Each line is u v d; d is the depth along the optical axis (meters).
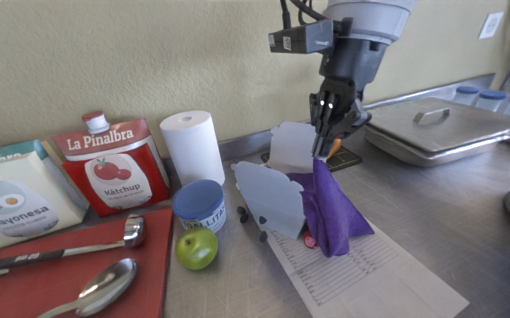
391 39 0.237
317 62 0.634
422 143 0.481
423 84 0.827
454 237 0.367
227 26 0.510
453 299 0.291
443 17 0.701
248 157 0.674
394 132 0.539
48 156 0.445
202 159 0.484
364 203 0.456
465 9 0.714
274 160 0.472
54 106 0.478
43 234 0.486
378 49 0.240
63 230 0.492
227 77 0.570
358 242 0.379
